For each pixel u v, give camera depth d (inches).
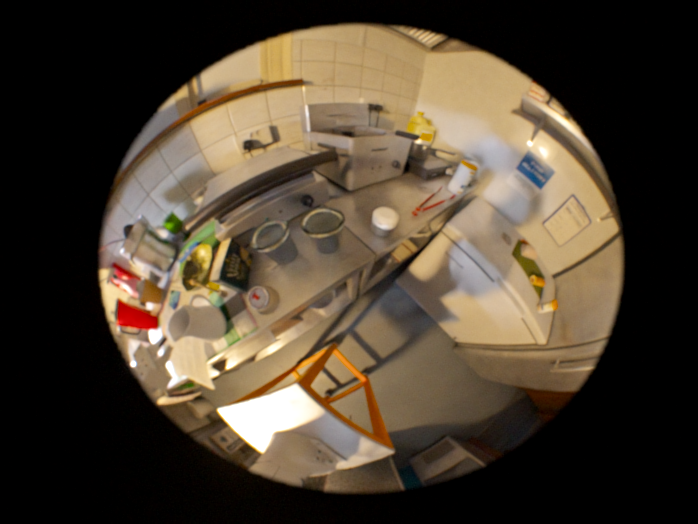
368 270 21.51
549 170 8.27
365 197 17.05
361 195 17.23
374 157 13.82
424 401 26.89
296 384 8.25
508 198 21.93
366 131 17.18
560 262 14.42
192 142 5.38
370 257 12.81
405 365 34.63
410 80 11.54
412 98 17.52
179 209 10.67
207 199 6.95
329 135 11.46
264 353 27.47
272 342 10.10
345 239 13.63
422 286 35.17
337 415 7.32
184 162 6.63
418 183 20.17
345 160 13.04
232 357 8.37
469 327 27.43
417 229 15.92
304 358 34.25
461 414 20.63
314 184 12.10
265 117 10.47
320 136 12.51
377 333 39.93
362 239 13.73
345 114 12.42
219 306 9.20
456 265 22.04
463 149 22.84
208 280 8.77
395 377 32.51
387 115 21.18
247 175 8.33
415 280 36.21
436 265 26.40
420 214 16.16
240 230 10.15
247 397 8.88
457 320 30.36
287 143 17.21
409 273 36.52
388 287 47.58
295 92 8.78
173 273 9.64
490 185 24.05
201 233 12.79
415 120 20.52
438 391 28.63
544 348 8.20
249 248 12.57
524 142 9.29
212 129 6.32
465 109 13.27
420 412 24.30
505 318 16.84
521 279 14.64
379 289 47.09
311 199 12.73
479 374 28.09
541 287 13.82
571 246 10.23
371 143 11.73
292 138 16.88
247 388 24.21
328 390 29.26
